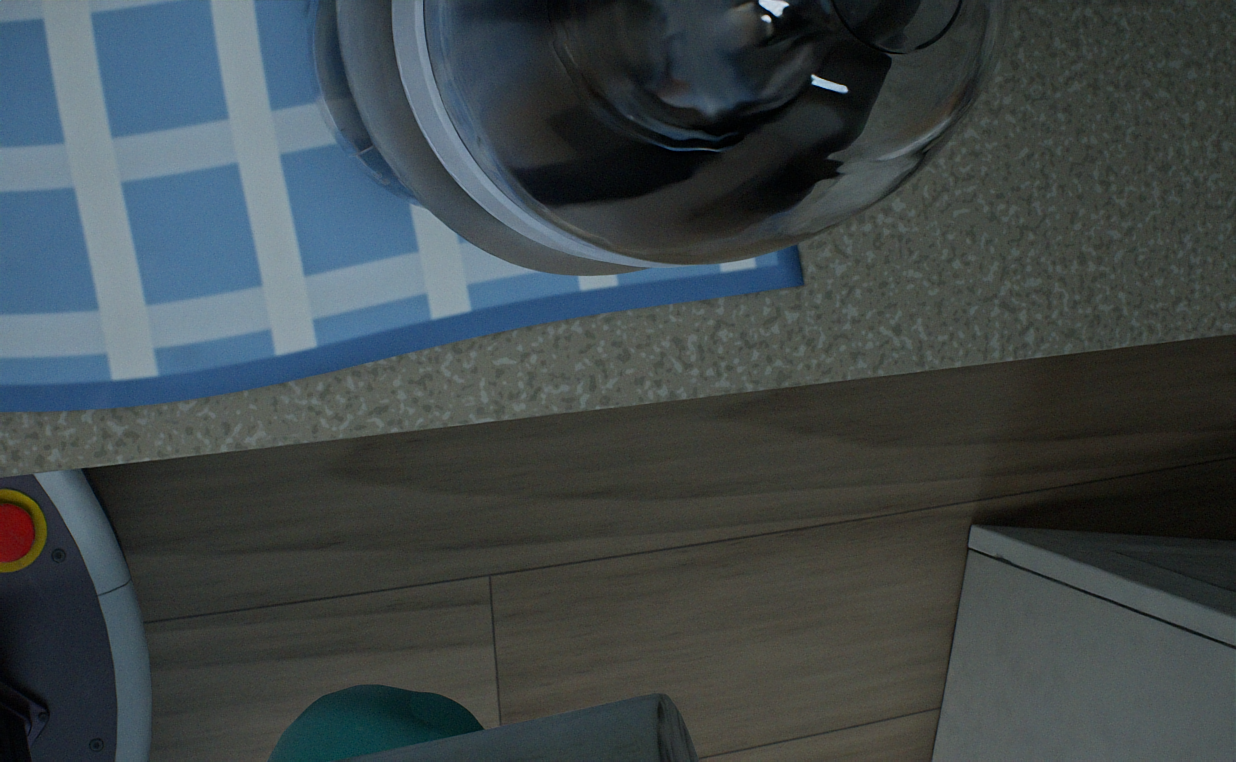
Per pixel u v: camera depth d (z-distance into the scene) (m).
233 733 1.253
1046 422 1.492
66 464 0.304
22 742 0.902
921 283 0.366
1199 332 0.397
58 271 0.299
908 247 0.364
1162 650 1.230
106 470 1.197
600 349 0.341
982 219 0.370
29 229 0.296
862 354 0.363
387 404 0.326
